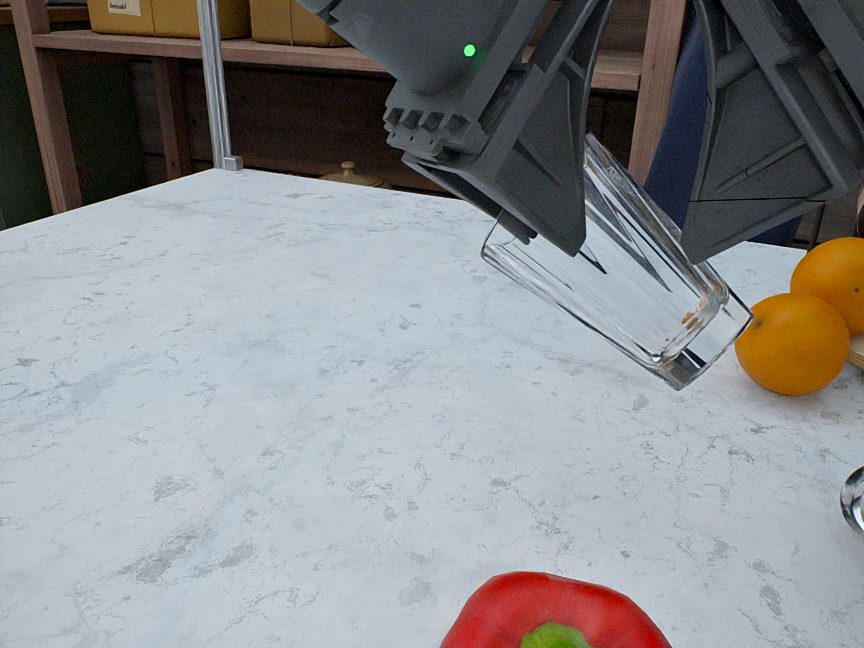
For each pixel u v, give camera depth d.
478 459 0.429
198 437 0.443
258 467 0.417
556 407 0.484
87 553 0.352
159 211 0.869
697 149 0.963
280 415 0.467
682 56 0.968
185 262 0.715
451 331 0.586
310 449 0.434
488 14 0.287
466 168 0.293
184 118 1.826
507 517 0.383
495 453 0.435
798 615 0.327
